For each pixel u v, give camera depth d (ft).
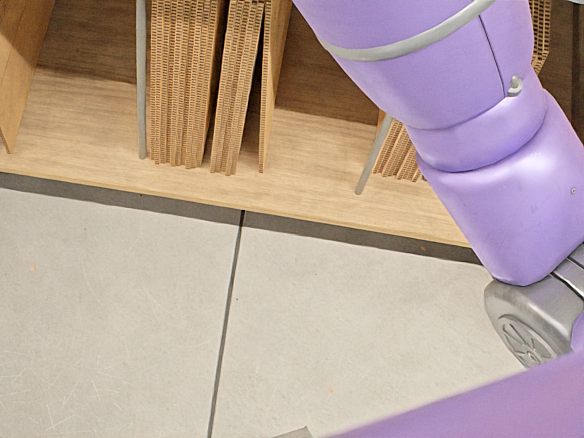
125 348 5.253
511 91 2.050
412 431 0.304
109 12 5.235
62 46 5.117
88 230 5.409
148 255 5.437
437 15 1.849
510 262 2.262
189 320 5.372
